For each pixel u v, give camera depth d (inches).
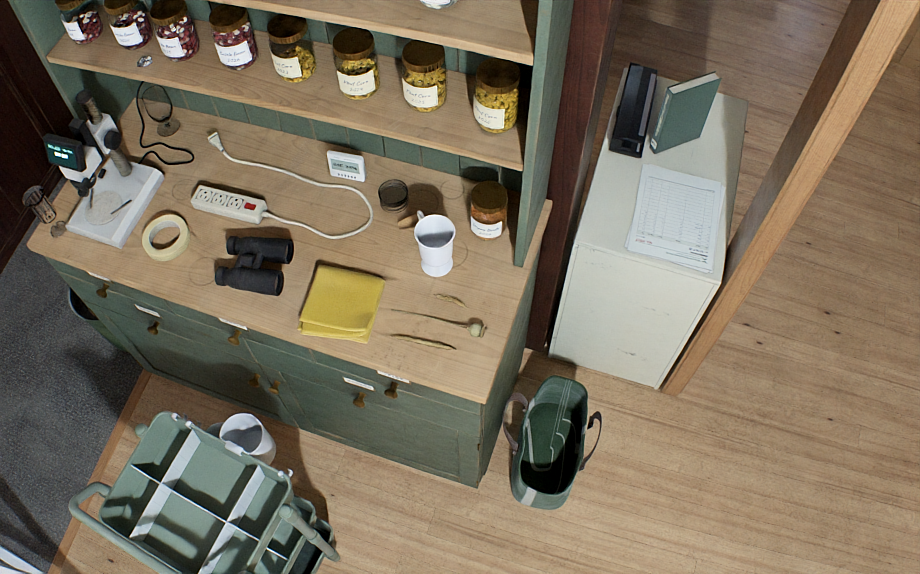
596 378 96.06
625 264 73.31
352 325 59.33
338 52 50.33
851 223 108.22
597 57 52.41
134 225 65.02
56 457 90.18
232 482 63.17
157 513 61.37
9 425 92.13
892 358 96.82
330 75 55.78
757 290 102.19
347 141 68.29
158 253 62.75
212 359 76.74
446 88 53.58
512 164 51.79
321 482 89.49
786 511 87.02
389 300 61.55
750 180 111.53
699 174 76.65
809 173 53.72
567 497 86.48
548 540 86.07
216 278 60.97
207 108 70.70
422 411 66.59
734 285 69.53
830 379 95.50
